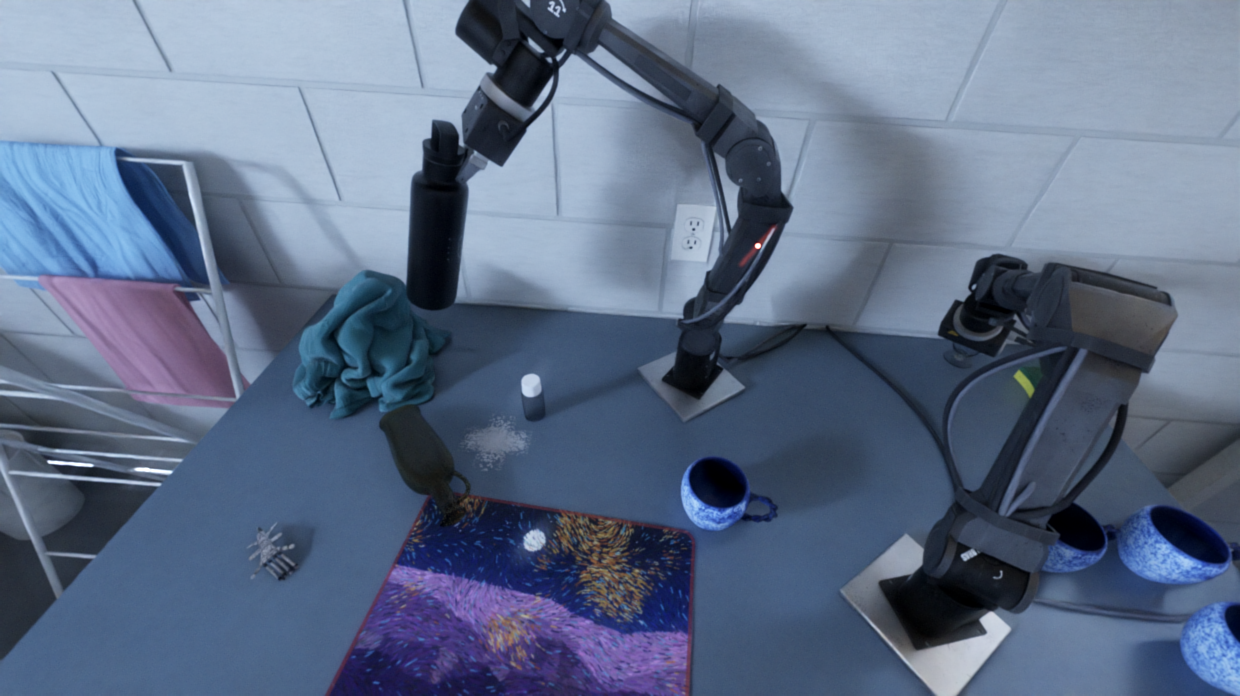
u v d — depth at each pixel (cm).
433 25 69.5
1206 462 115.9
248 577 59.1
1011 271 66.9
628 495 69.7
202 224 79.8
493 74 57.1
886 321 98.8
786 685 52.9
